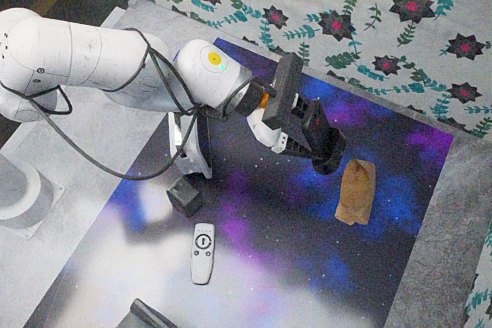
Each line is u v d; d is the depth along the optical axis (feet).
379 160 3.263
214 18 3.598
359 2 2.792
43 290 2.877
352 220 3.058
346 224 3.072
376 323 2.823
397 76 3.190
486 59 2.712
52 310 2.828
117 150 3.270
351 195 3.103
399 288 2.911
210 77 2.108
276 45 3.524
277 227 3.057
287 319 2.825
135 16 3.754
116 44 1.878
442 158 3.276
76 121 3.359
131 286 2.892
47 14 7.387
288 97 2.123
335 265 2.962
